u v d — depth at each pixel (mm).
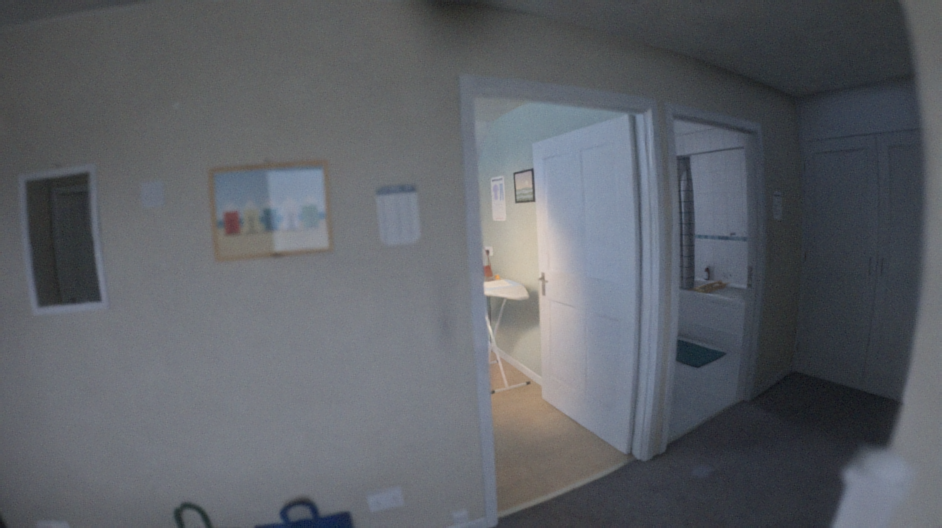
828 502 1278
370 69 1303
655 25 1577
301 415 1288
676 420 2373
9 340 836
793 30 1414
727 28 1516
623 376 2097
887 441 1510
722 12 1370
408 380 1437
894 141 1803
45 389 897
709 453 1938
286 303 1254
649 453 1992
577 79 1636
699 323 3715
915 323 1747
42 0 719
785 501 1390
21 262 855
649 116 1814
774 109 2342
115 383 1015
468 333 1518
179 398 1113
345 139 1293
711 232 4195
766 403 2326
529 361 3392
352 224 1325
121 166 998
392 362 1410
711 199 4146
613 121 1995
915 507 371
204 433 1149
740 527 1327
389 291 1390
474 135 1456
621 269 2068
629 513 1597
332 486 1341
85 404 964
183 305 1114
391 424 1421
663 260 1887
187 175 1095
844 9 1116
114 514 990
